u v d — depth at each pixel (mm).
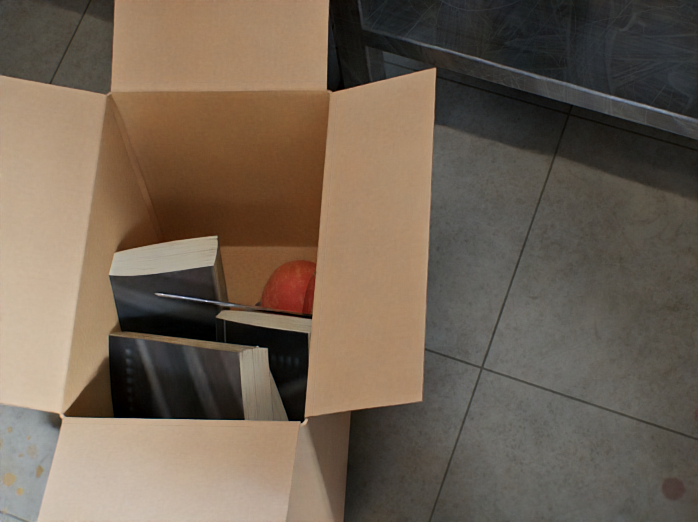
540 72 1789
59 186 1697
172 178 1868
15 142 1709
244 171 1847
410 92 1674
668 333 1865
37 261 1659
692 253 1904
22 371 1609
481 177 1978
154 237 1943
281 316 1768
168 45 1749
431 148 1634
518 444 1830
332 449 1729
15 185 1689
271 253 1960
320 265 1632
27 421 1910
